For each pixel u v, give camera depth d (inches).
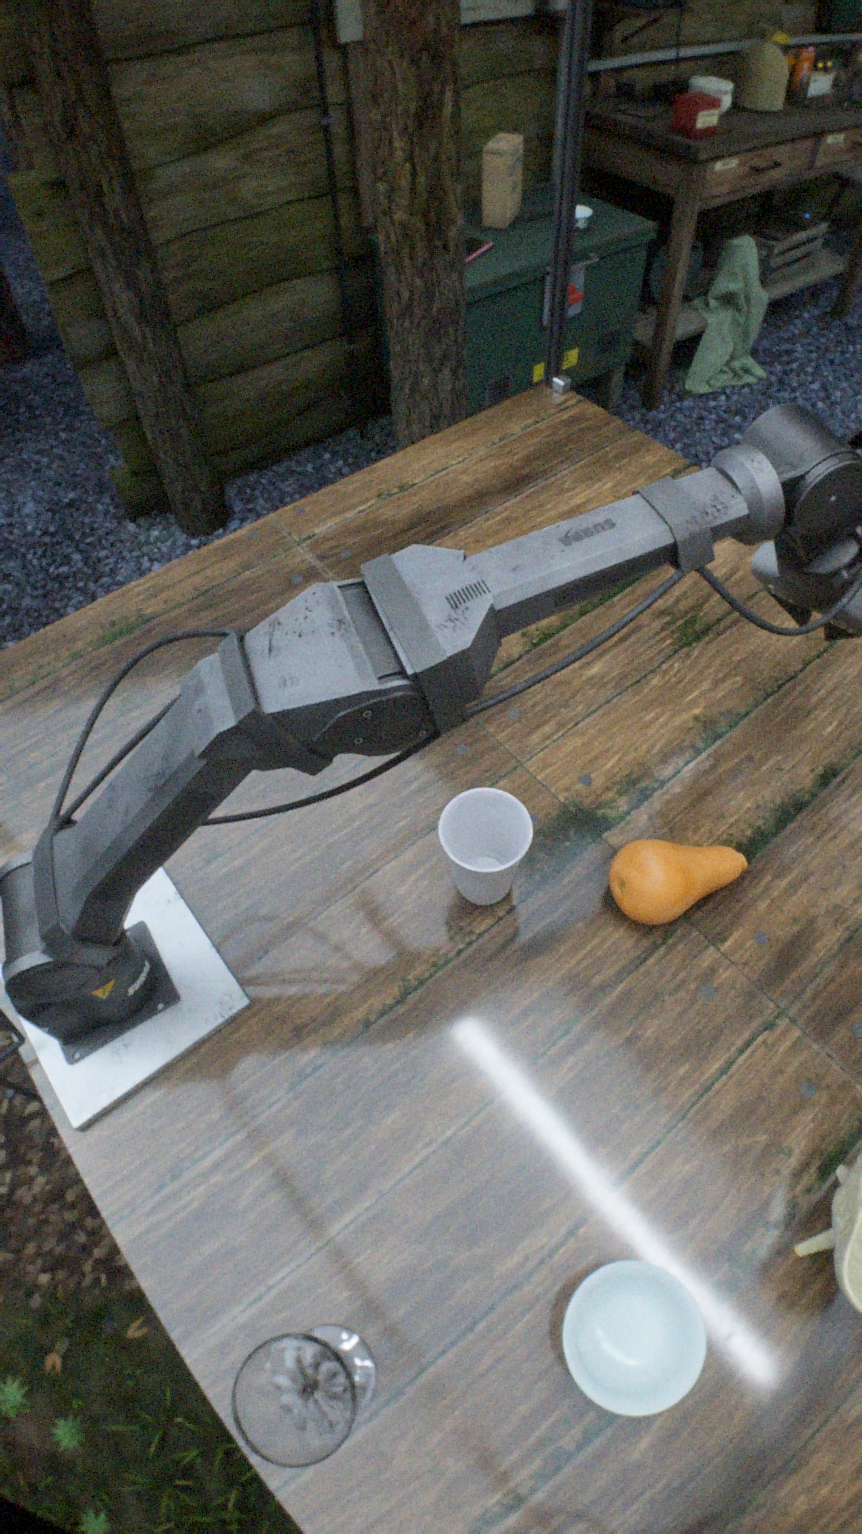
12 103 56.27
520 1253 19.51
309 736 15.33
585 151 87.16
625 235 79.01
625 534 16.22
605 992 23.75
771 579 23.39
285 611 16.37
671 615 33.36
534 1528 15.58
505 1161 20.91
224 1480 37.77
